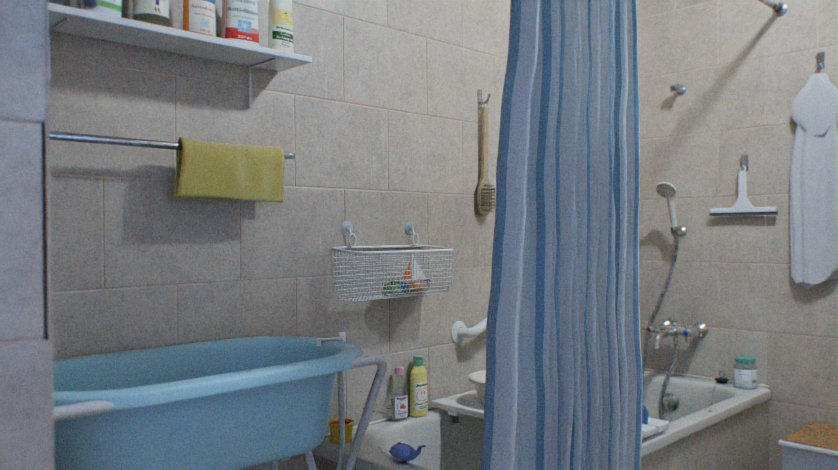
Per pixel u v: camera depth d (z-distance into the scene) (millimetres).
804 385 2569
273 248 1941
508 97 1516
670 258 2923
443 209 2413
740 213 2694
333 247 2055
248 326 1887
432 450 2267
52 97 1546
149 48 1697
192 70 1774
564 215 1604
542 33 1552
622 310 1768
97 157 1613
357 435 1684
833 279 2485
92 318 1606
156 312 1711
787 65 2596
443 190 2412
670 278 2924
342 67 2107
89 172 1601
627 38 1781
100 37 1598
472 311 2519
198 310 1787
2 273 818
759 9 2663
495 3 2603
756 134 2676
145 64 1690
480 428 2434
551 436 1581
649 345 2993
